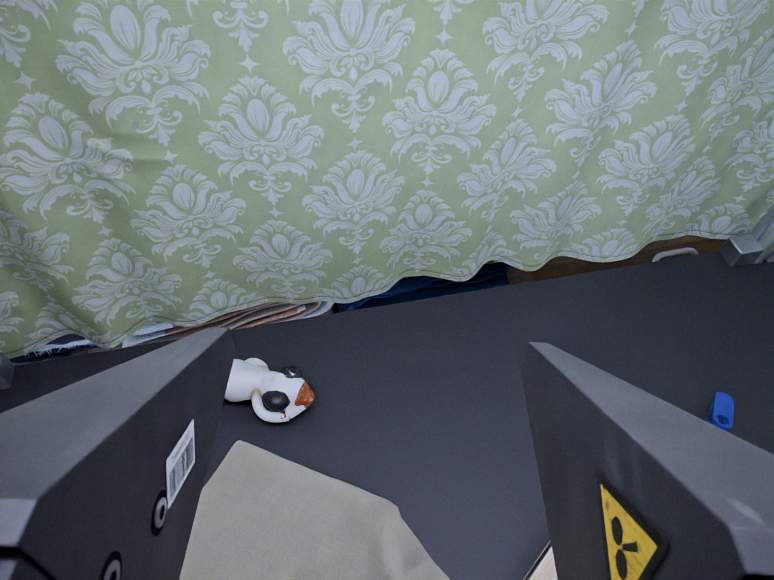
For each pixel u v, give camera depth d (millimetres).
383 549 462
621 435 98
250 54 418
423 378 602
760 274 700
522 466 548
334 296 650
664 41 489
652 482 87
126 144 446
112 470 86
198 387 128
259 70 427
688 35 481
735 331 648
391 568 454
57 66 394
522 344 631
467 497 529
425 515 519
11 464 75
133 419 93
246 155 489
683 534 78
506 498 530
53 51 386
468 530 512
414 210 602
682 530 79
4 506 66
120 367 116
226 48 412
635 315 658
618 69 495
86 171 469
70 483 74
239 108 452
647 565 87
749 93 566
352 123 473
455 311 655
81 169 468
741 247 689
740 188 668
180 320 626
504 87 487
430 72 477
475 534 510
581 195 628
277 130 469
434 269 674
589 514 110
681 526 79
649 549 87
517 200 621
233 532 504
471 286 995
